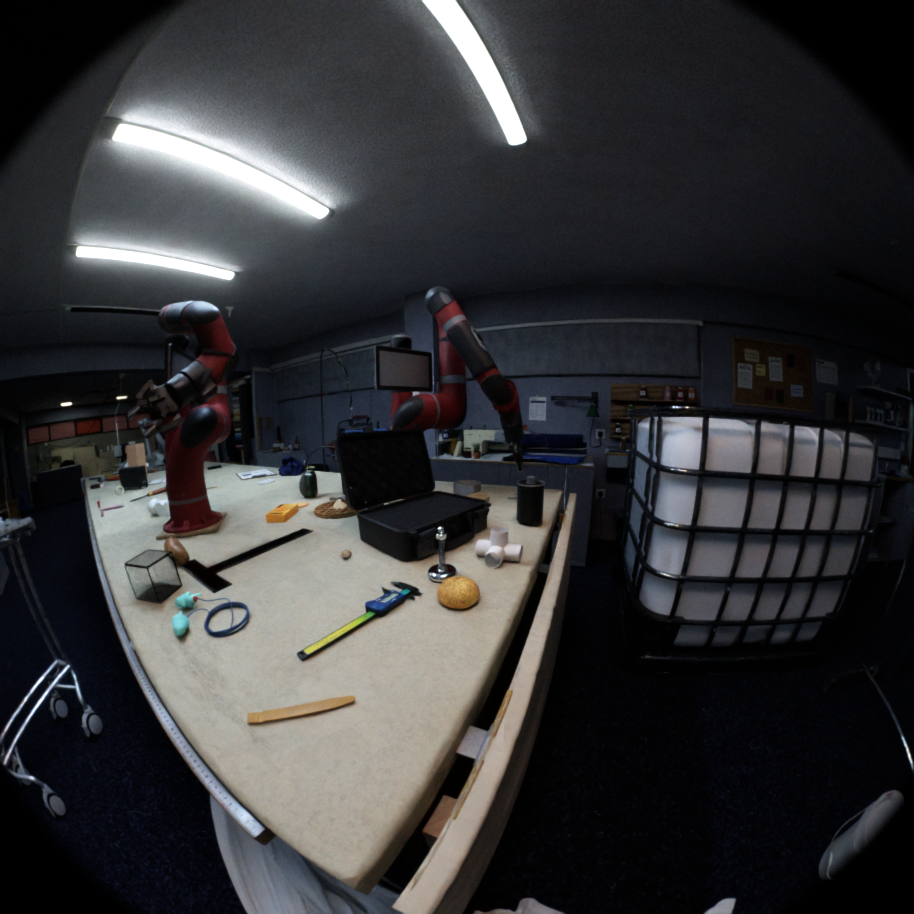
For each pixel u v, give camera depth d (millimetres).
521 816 558
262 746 197
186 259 1251
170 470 684
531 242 1660
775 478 765
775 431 793
